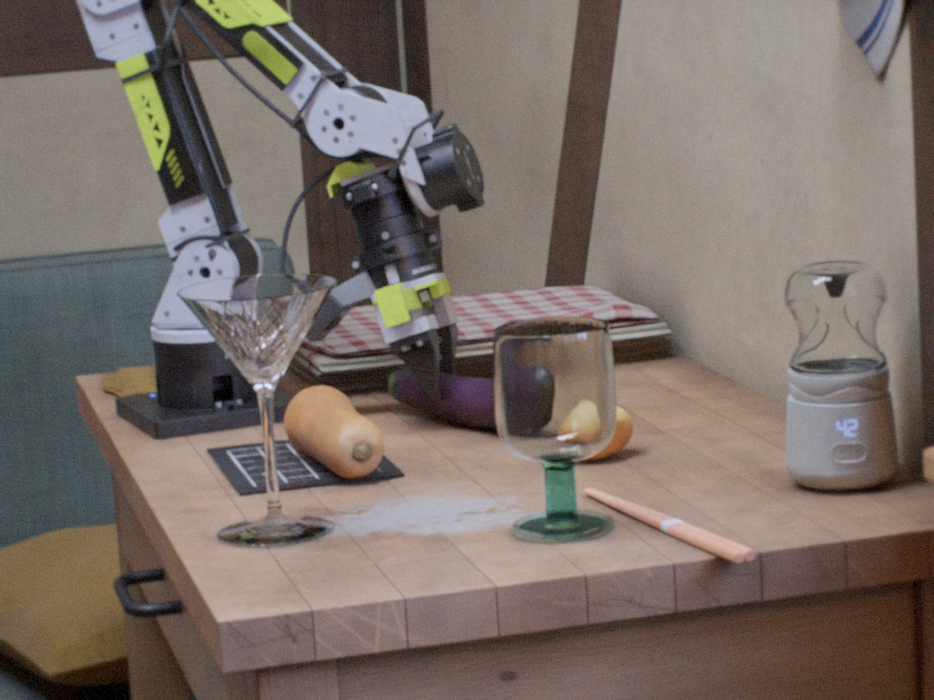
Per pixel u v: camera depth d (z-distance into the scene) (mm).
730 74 2289
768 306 2255
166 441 2261
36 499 3227
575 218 2819
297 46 2263
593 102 2707
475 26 3167
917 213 1916
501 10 3038
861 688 1841
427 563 1799
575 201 2812
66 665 2720
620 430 2069
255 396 2336
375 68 3566
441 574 1768
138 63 2280
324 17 3539
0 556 2992
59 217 3497
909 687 1850
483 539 1854
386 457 2127
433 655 1762
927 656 1837
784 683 1827
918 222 1916
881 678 1844
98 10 2282
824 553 1784
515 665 1777
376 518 1933
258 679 1723
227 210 2326
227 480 2095
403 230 2244
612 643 1791
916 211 1917
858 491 1919
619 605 1754
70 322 3198
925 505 1864
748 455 2060
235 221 2335
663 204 2514
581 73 2739
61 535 3002
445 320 2298
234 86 3526
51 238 3499
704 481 1983
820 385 1901
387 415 2309
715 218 2368
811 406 1907
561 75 2818
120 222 3517
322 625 1707
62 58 3464
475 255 3288
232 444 2231
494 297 2642
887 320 1997
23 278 3187
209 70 3515
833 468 1904
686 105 2416
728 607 1808
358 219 2255
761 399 2270
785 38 2148
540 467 2067
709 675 1812
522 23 2953
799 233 2163
